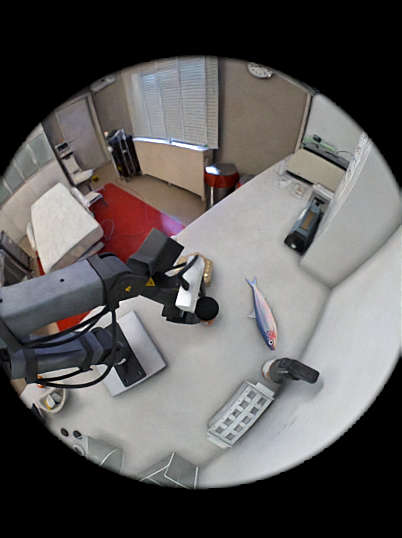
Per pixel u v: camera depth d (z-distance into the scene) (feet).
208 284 1.707
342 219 1.068
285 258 1.898
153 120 5.657
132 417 1.104
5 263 4.206
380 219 0.760
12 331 0.324
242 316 1.581
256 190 2.615
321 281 1.702
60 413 0.997
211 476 0.610
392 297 0.534
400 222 0.595
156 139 6.455
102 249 6.316
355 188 0.805
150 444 0.961
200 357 1.405
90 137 8.918
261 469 0.437
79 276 0.601
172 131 5.687
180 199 7.651
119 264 0.752
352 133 1.897
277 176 2.912
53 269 3.322
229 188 5.525
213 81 2.937
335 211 1.157
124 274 0.734
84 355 0.769
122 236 6.606
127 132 7.675
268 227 2.158
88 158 10.131
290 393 0.994
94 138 9.248
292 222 2.211
